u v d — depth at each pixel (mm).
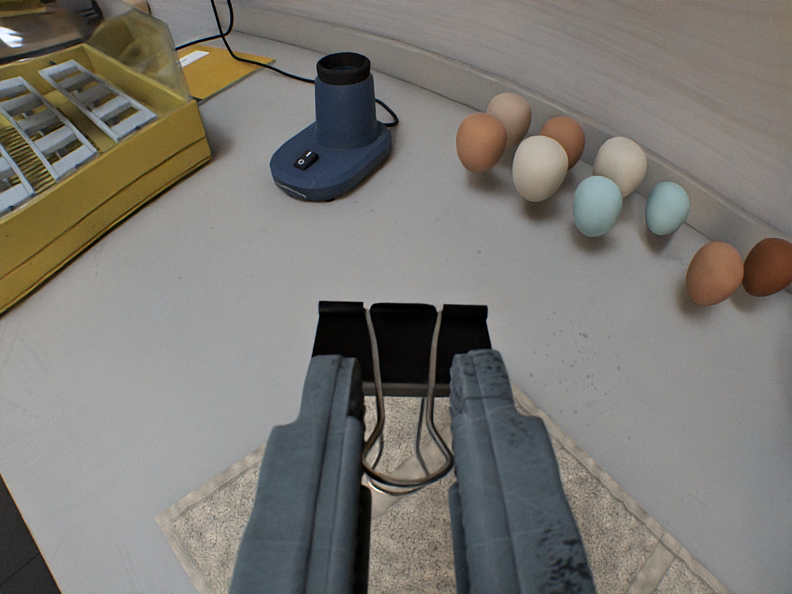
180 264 343
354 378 93
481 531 58
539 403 283
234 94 513
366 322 127
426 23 466
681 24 290
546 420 272
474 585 51
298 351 301
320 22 551
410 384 118
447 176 416
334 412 82
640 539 220
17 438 243
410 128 464
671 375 294
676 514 231
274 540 56
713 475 245
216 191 397
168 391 277
